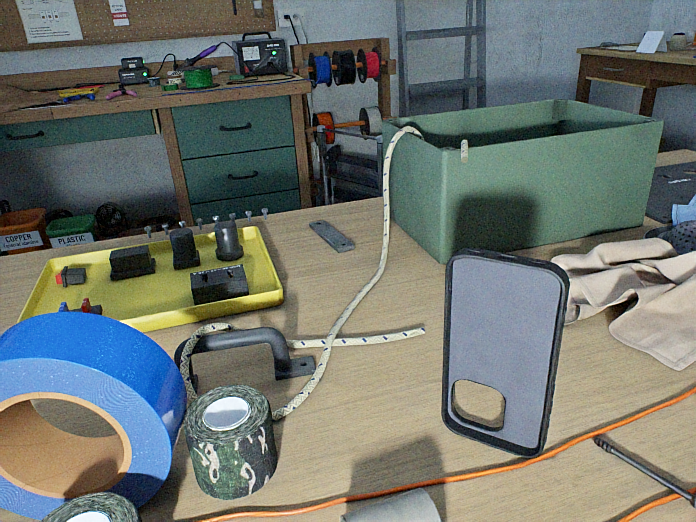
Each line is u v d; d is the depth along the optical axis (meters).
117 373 0.299
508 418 0.375
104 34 2.222
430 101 2.788
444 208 0.609
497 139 0.814
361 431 0.403
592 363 0.460
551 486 0.349
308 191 2.217
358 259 0.670
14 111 1.750
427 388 0.443
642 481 0.348
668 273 0.546
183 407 0.352
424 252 0.678
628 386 0.431
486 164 0.600
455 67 2.750
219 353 0.505
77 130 1.871
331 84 2.602
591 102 3.076
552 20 2.797
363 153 2.800
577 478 0.353
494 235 0.645
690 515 0.324
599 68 2.699
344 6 2.470
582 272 0.599
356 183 2.181
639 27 2.963
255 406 0.361
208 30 2.348
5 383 0.292
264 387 0.456
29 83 2.220
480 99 2.708
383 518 0.293
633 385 0.432
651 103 2.996
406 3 2.545
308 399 0.439
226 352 0.506
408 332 0.507
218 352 0.506
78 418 0.434
